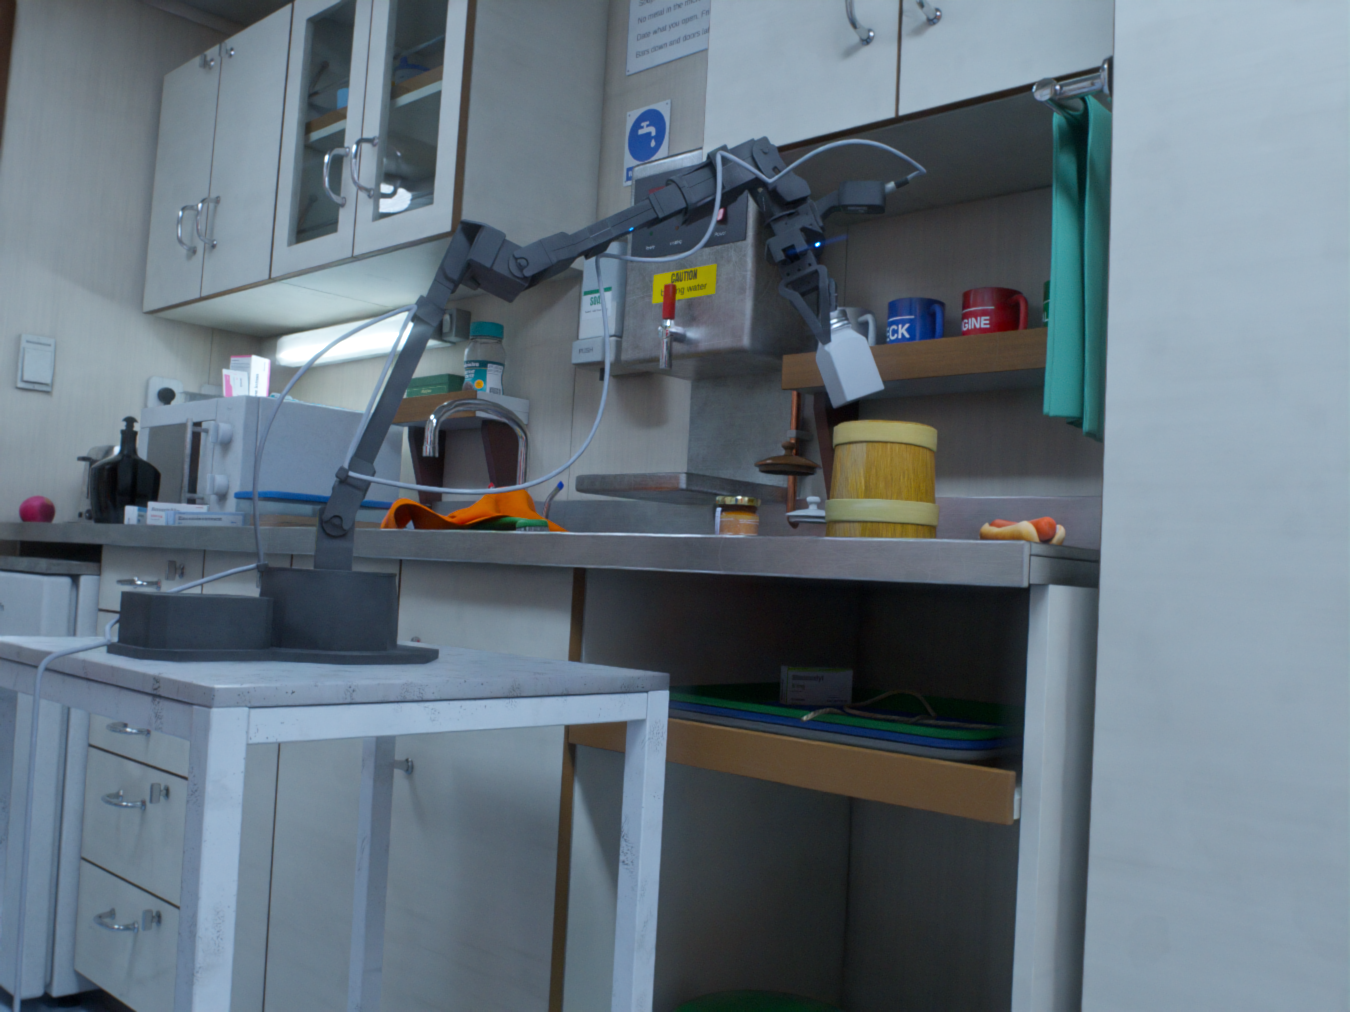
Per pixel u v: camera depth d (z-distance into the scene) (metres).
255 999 1.785
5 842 1.147
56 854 2.232
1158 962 0.961
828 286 1.274
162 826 2.029
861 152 1.557
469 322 2.497
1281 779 0.910
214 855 0.843
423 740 1.551
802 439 1.872
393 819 1.582
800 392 1.790
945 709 1.459
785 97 1.556
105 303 2.815
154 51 2.894
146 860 2.061
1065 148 1.147
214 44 3.005
